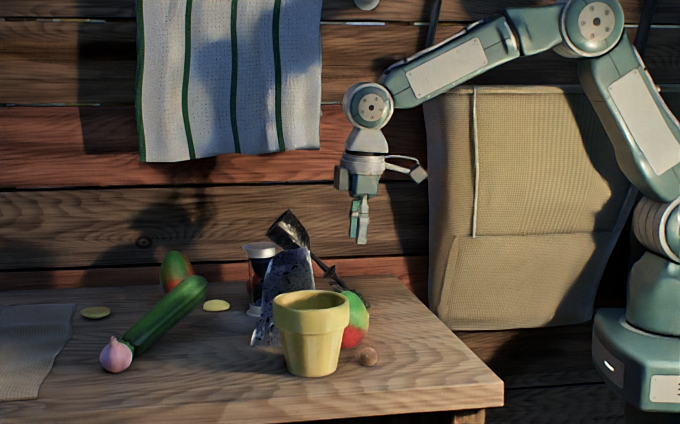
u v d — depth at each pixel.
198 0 1.347
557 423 1.726
